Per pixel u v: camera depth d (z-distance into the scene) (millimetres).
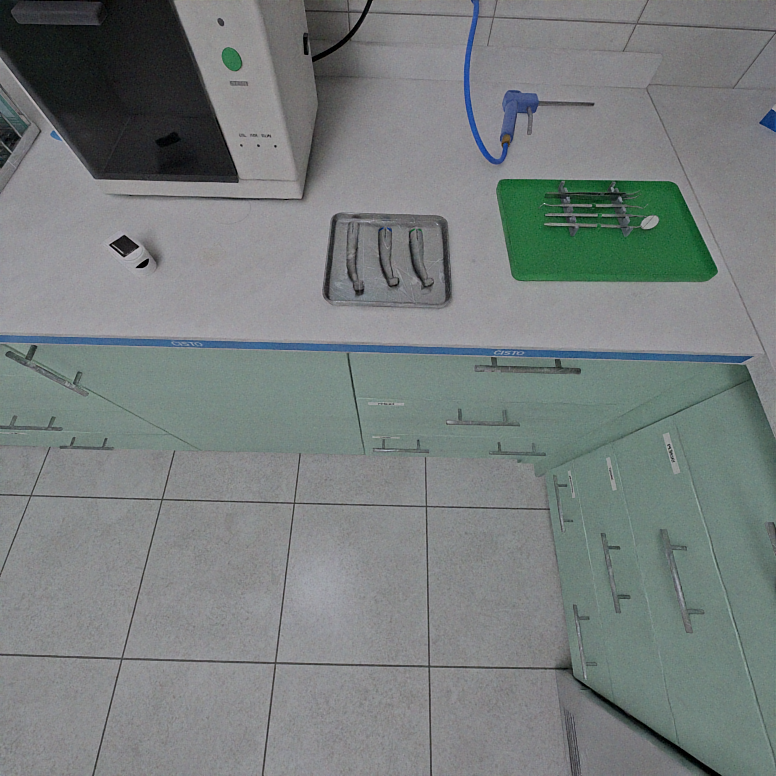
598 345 467
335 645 1083
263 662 1063
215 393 739
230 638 1085
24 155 591
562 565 1060
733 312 492
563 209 557
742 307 496
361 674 1056
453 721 1016
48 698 1018
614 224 548
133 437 1065
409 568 1169
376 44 652
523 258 518
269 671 1054
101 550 1172
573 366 594
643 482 740
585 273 491
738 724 526
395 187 576
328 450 1162
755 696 506
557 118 656
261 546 1187
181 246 520
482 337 469
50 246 516
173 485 1258
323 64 677
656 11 611
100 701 1018
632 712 748
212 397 760
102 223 535
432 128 638
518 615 1122
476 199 569
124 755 973
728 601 553
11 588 1124
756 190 591
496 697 1040
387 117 648
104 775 956
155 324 468
